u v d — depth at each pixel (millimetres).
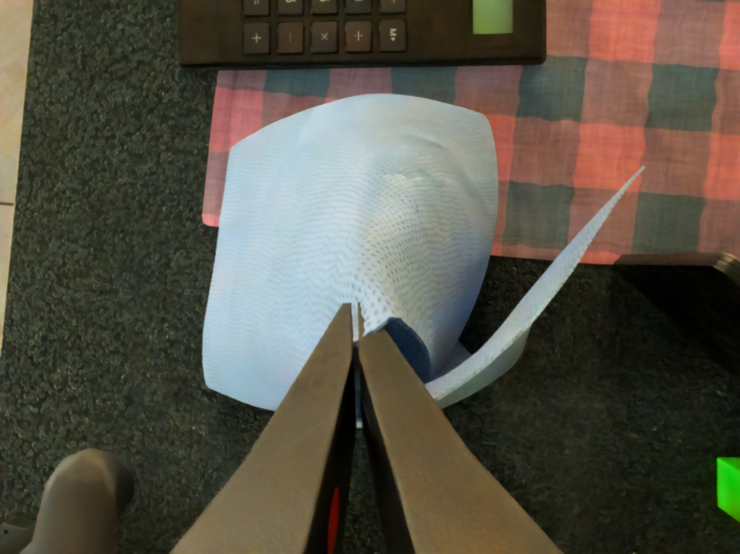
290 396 86
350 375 94
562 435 323
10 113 1147
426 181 185
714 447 320
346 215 146
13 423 334
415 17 309
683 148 318
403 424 80
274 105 325
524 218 321
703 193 318
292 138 287
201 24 314
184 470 331
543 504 324
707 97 317
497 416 324
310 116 290
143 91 329
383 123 237
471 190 252
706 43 317
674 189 318
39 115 331
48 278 332
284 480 73
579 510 323
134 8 329
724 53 317
